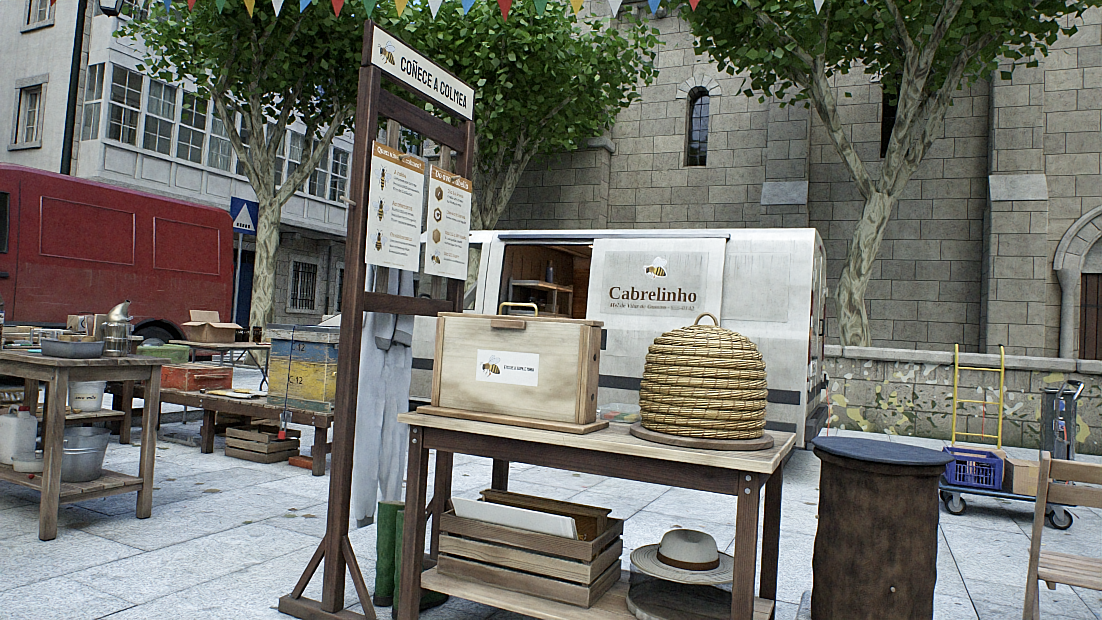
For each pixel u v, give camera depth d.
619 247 5.635
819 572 1.851
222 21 11.858
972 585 3.021
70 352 2.935
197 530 3.148
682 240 5.429
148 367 3.261
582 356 2.024
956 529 3.987
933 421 7.383
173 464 4.440
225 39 12.085
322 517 3.495
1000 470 4.242
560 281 7.401
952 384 7.328
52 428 2.864
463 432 2.102
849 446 1.870
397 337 2.604
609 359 5.538
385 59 2.397
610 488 4.564
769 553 2.220
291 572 2.715
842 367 7.808
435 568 2.315
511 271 6.383
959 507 4.339
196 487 3.907
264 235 11.893
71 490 2.948
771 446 1.917
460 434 2.106
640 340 5.437
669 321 5.362
